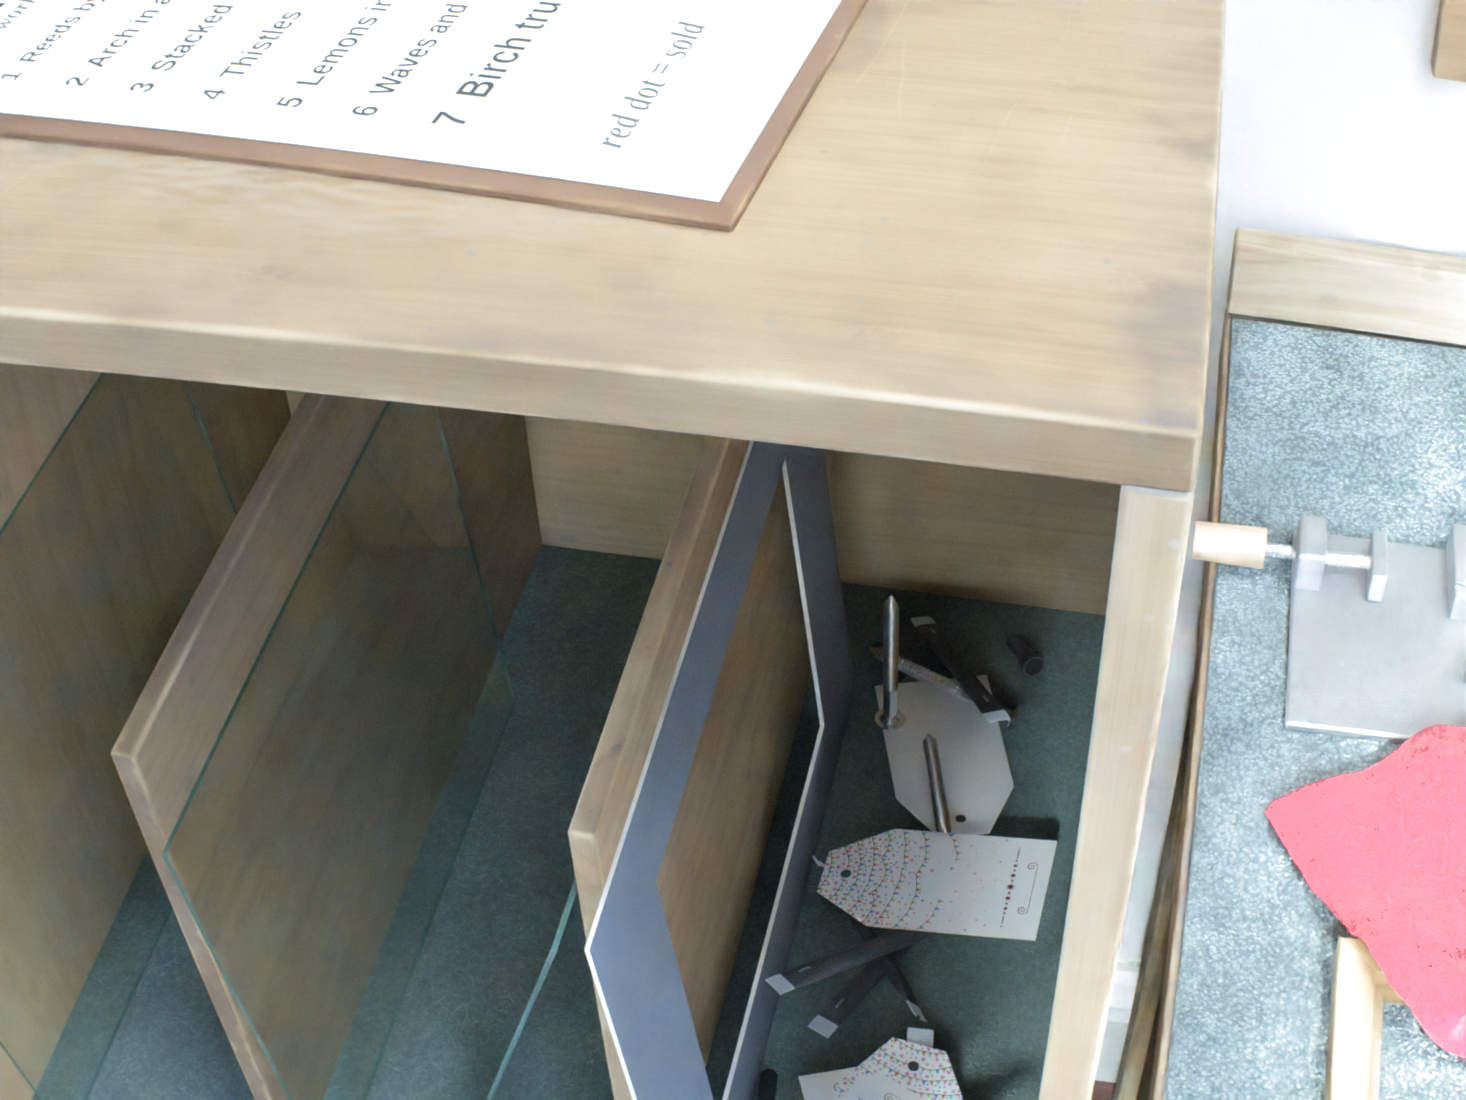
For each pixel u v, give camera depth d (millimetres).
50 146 530
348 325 464
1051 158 502
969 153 505
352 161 508
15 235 500
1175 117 515
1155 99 522
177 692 734
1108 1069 1767
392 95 530
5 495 857
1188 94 523
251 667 799
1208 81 528
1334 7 1057
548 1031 954
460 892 1015
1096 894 541
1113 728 495
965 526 1111
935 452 447
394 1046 950
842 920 995
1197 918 867
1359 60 1076
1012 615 1136
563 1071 938
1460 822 858
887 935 962
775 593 962
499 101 525
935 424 441
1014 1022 948
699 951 884
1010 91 526
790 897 975
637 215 488
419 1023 959
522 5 562
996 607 1141
